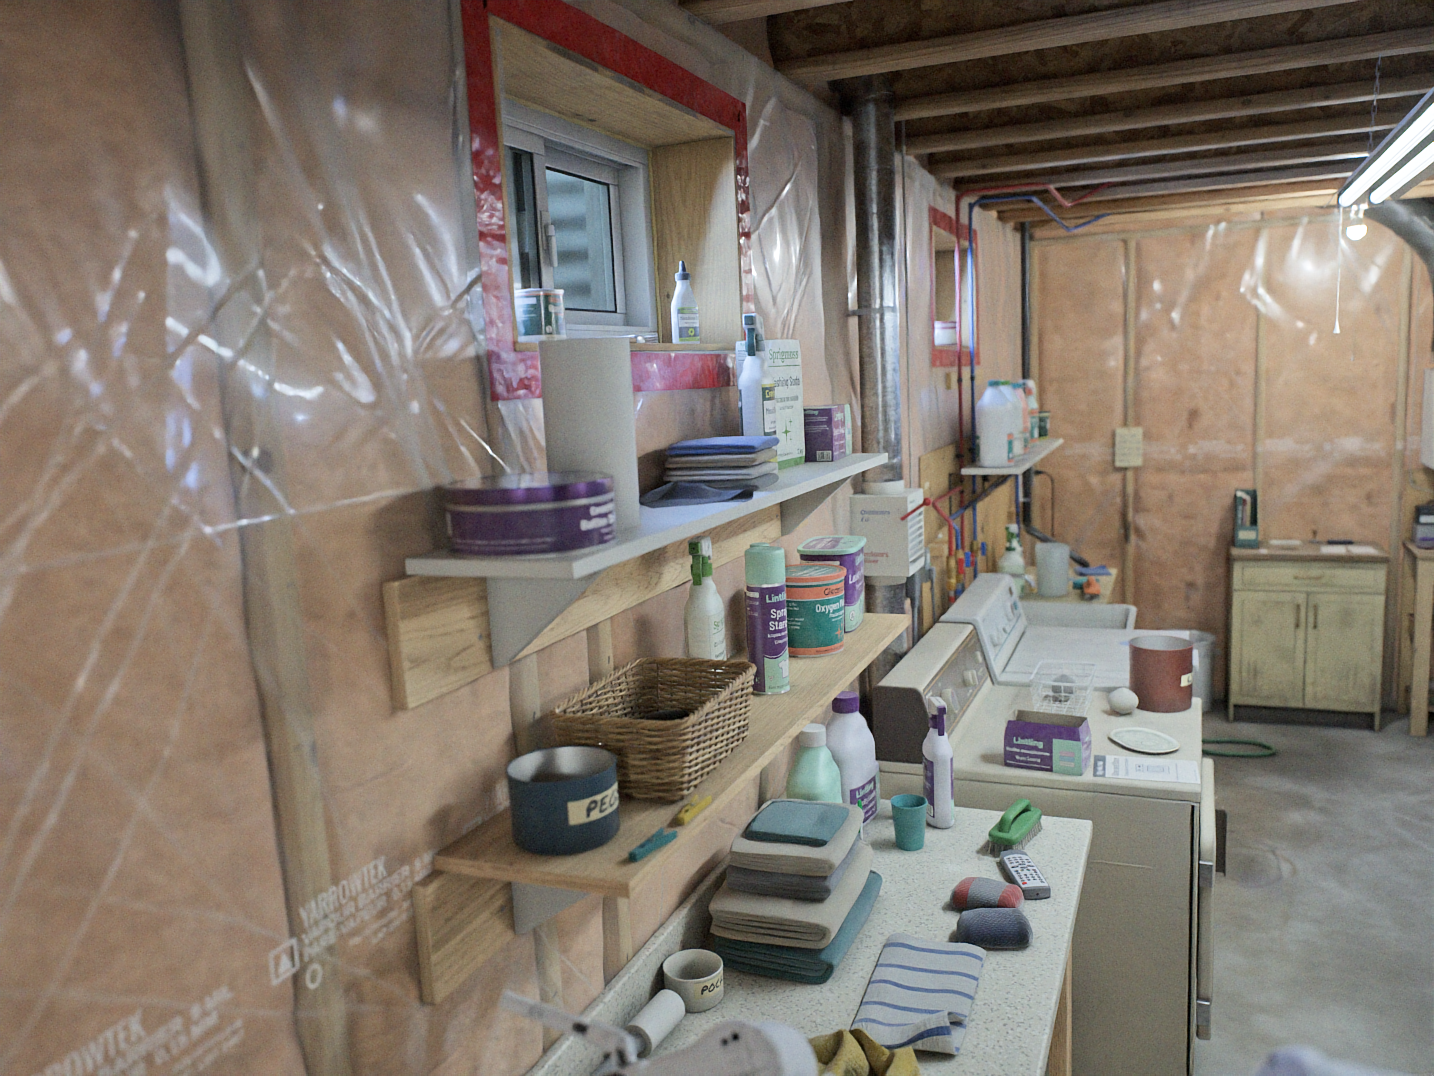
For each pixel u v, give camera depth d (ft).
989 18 7.264
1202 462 18.830
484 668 4.356
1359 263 17.528
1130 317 18.887
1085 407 19.421
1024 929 6.129
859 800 7.076
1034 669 10.800
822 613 6.685
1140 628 19.675
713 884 6.494
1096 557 19.799
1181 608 19.345
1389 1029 9.864
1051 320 19.409
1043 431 16.222
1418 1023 9.929
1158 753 8.419
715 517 4.851
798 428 6.952
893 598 9.341
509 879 4.048
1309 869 12.929
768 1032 2.829
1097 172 12.956
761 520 7.166
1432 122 5.474
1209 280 18.341
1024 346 17.903
